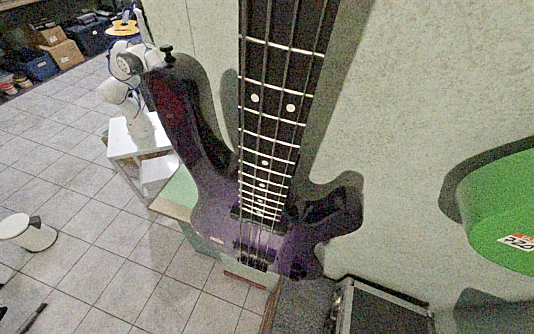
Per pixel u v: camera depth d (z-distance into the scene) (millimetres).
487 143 269
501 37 196
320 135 345
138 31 2574
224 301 1434
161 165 1779
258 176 235
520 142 256
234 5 247
